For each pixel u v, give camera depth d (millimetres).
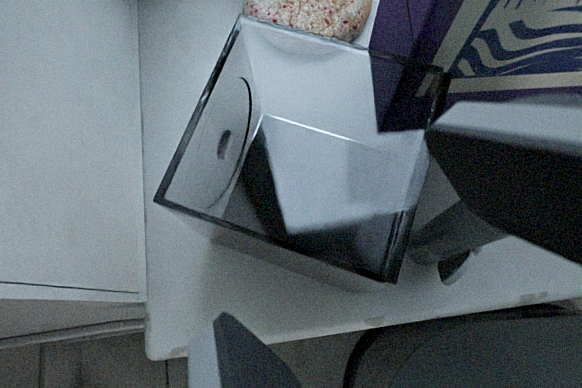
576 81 163
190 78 224
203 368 52
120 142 196
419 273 187
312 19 218
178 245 196
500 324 411
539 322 410
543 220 52
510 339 407
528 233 58
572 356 400
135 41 234
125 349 704
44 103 136
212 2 239
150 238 198
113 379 690
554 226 51
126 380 689
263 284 188
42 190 128
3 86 116
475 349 406
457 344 408
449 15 123
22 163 120
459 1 117
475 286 184
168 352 182
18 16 128
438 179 200
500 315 612
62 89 149
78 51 166
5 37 120
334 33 215
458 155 59
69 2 165
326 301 185
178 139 213
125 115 208
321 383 674
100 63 186
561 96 52
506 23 127
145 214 202
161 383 685
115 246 173
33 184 123
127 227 189
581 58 148
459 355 405
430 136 62
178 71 226
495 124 50
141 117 218
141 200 204
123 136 201
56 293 127
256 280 189
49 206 130
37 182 126
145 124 217
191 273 192
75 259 141
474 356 404
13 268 109
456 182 67
